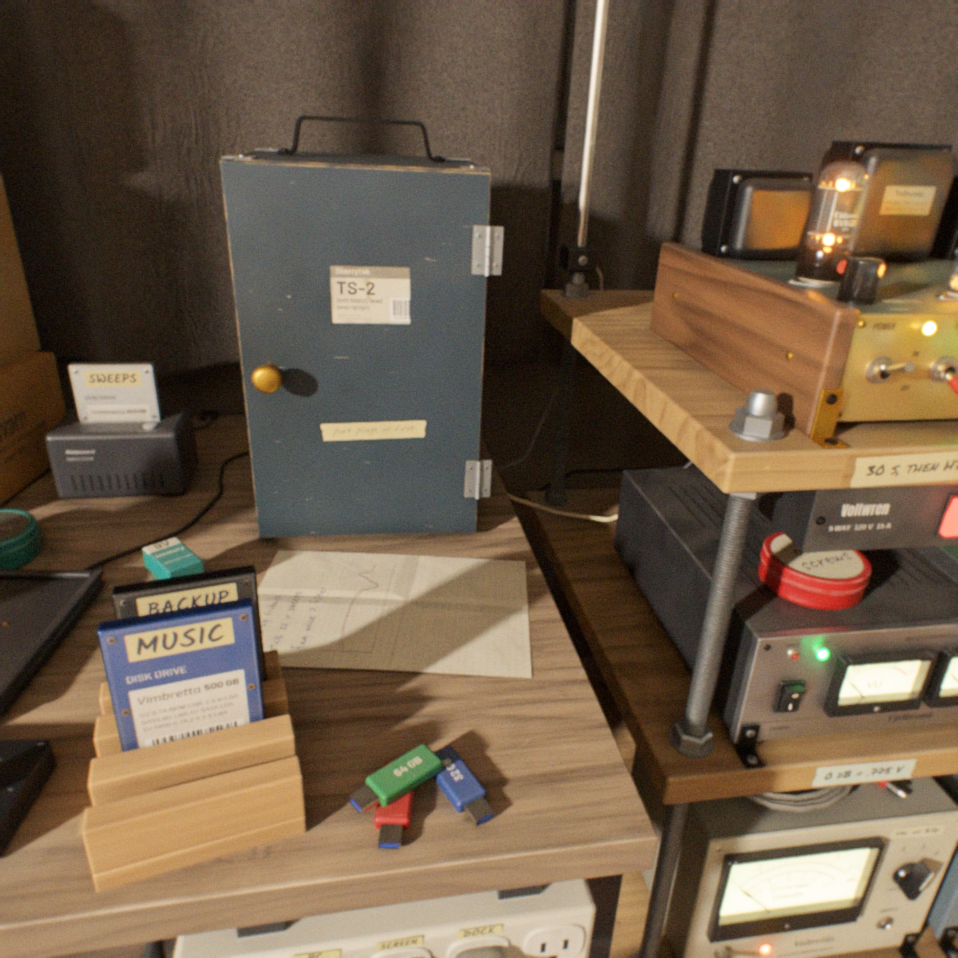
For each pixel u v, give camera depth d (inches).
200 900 13.87
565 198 32.26
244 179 20.42
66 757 16.69
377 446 24.22
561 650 20.78
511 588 23.42
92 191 28.63
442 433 24.31
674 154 34.34
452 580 23.64
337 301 22.06
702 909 23.68
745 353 19.30
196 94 28.79
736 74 32.35
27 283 31.44
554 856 15.11
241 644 14.94
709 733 20.71
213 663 14.89
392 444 24.26
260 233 21.05
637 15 29.81
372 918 15.55
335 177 20.67
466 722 18.12
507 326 34.16
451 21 30.16
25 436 27.86
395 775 15.76
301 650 20.21
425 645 20.62
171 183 29.19
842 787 24.06
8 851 14.59
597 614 26.43
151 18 27.04
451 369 23.42
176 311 30.88
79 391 26.90
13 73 28.31
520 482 40.83
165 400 35.56
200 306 31.52
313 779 16.38
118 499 27.67
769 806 23.29
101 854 13.54
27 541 23.36
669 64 32.59
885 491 17.26
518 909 15.86
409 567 24.19
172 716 15.06
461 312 22.69
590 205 32.31
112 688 14.33
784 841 22.94
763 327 18.43
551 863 15.18
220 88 29.15
